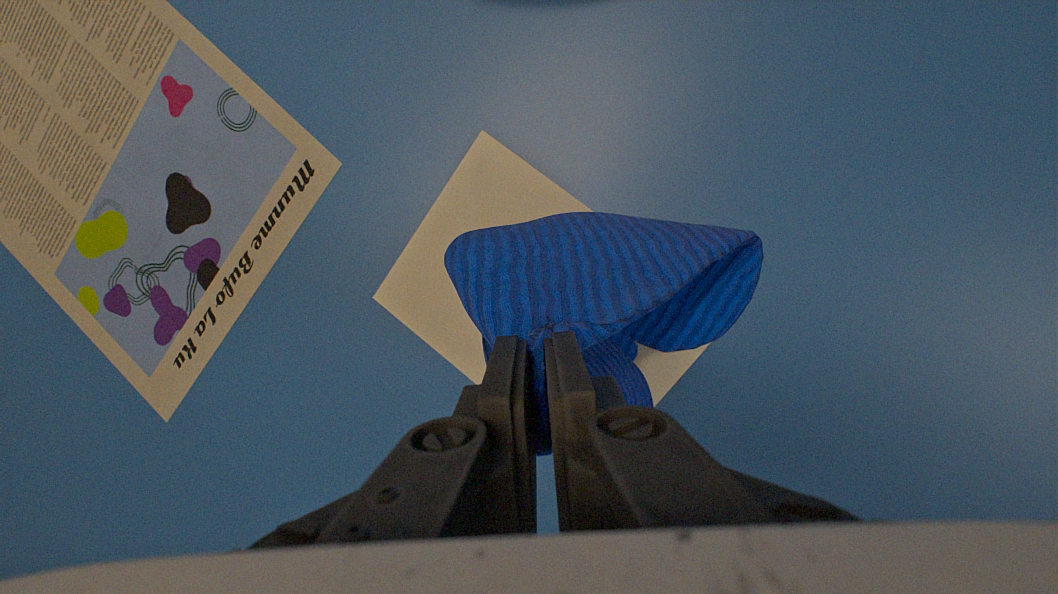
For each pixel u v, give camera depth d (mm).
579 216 174
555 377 76
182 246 267
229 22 245
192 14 250
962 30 169
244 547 279
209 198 259
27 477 322
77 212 285
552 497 227
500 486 61
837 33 178
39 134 286
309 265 248
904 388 185
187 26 251
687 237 161
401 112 226
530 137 211
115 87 268
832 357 190
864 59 177
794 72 183
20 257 301
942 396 182
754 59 186
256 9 240
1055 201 167
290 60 238
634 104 199
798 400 195
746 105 188
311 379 255
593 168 206
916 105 174
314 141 239
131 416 291
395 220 232
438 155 223
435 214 223
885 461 189
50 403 309
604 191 206
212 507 282
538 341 101
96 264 285
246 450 271
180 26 252
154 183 268
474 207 217
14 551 334
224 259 261
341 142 236
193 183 261
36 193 292
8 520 332
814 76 182
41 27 277
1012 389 176
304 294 250
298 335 254
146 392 286
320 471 260
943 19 170
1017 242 171
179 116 258
